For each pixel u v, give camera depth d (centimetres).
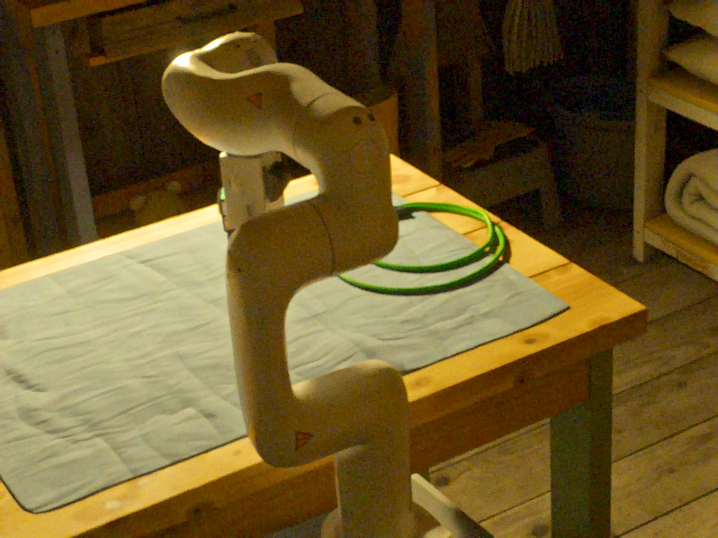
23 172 344.4
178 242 212.4
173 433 170.3
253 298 139.8
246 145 148.0
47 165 352.6
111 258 209.5
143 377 181.3
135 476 163.7
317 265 140.9
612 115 394.2
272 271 138.8
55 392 179.1
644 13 350.4
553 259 200.9
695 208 362.6
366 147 139.4
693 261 362.5
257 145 148.5
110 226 359.1
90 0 297.3
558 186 422.7
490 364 179.0
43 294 201.4
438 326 187.2
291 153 145.0
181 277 203.1
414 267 199.9
